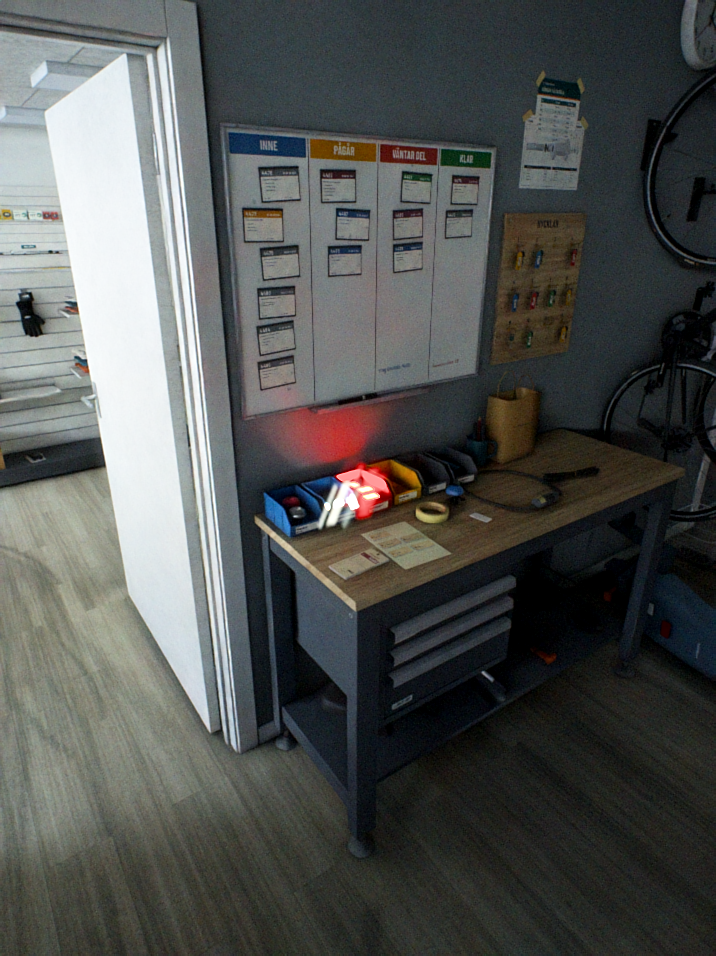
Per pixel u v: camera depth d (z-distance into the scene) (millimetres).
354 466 1962
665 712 2259
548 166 2010
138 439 2063
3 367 4162
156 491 2015
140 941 1544
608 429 2668
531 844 1784
